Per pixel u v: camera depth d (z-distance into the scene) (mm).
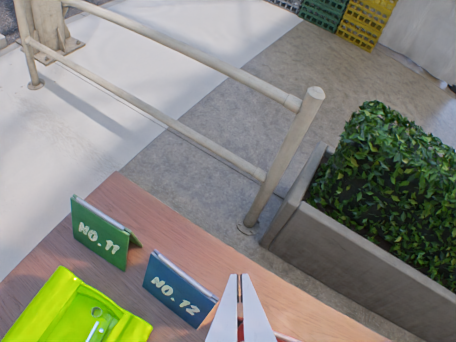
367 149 941
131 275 624
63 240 633
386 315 1345
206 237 722
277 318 629
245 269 691
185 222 736
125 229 552
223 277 668
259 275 688
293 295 671
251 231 1541
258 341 193
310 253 1340
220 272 674
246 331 204
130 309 578
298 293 677
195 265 672
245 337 198
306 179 1294
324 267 1353
